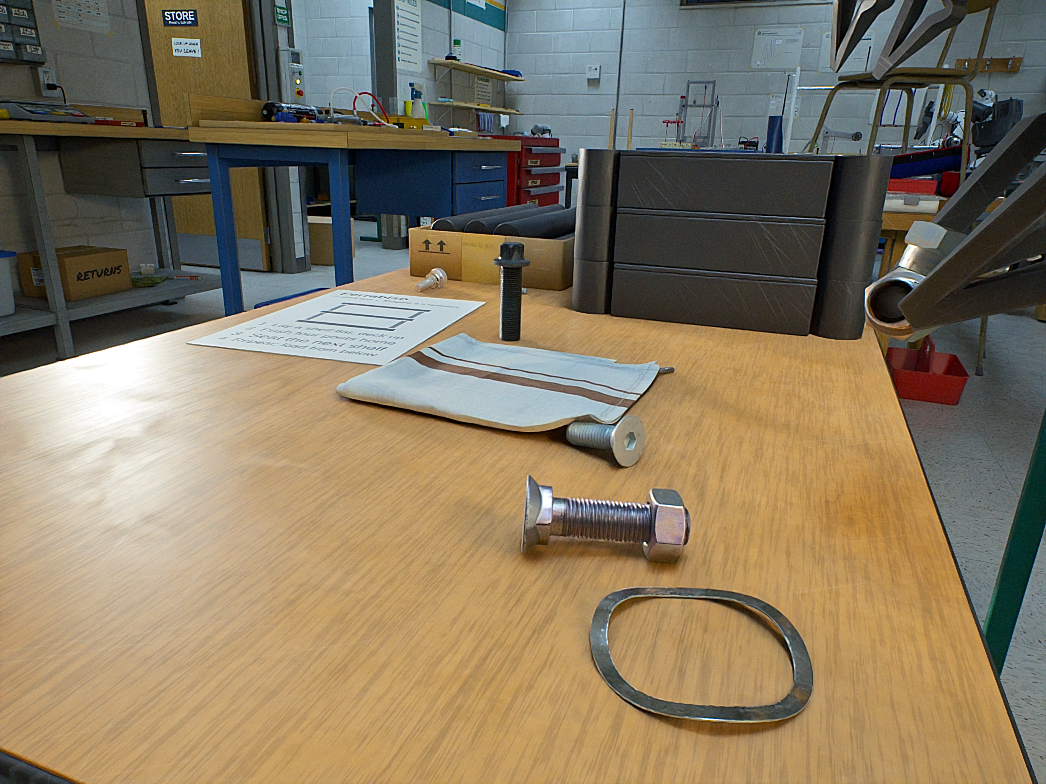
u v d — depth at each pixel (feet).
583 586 0.762
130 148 10.041
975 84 20.555
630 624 0.703
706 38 22.678
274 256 16.100
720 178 1.806
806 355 1.665
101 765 0.533
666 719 0.588
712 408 1.303
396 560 0.799
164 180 10.421
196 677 0.620
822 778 0.539
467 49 22.345
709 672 0.643
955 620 0.727
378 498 0.937
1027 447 7.563
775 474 1.042
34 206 8.803
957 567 0.831
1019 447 7.557
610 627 0.698
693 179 1.830
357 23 26.784
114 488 0.945
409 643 0.668
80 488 0.943
